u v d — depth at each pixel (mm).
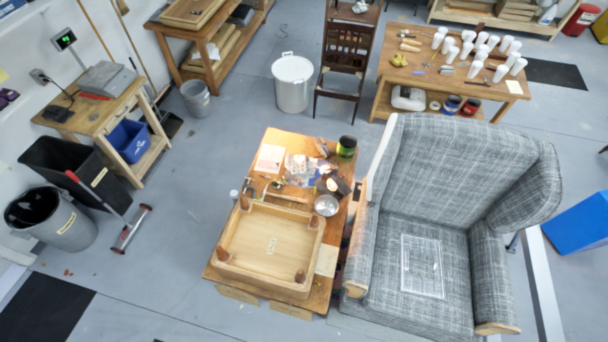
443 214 1632
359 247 1465
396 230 1667
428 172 1445
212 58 3491
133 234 2569
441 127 1302
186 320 2211
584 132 3383
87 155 2323
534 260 1795
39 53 2138
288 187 1900
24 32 2015
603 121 3491
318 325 2201
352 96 3057
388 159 1311
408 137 1355
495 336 2054
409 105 3167
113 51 2756
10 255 2249
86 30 2449
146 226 2649
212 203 2793
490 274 1412
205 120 3430
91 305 2264
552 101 3688
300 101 3364
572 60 4202
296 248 1529
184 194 2847
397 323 1533
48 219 2067
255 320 2216
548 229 2565
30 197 2221
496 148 1275
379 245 1621
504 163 1308
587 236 2257
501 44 2943
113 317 2217
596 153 3203
